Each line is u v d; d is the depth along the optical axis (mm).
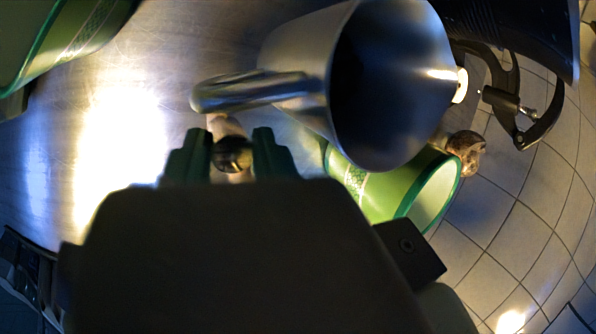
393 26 94
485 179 378
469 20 75
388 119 125
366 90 148
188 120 138
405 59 109
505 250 306
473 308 340
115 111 107
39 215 76
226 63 132
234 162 90
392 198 131
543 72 188
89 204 119
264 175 74
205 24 112
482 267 353
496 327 245
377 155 106
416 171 123
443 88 101
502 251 313
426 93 107
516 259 270
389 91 129
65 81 70
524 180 283
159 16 93
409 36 92
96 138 106
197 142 85
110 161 119
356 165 84
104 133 108
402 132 114
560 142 176
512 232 298
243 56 135
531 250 235
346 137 125
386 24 96
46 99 59
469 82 295
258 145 91
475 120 399
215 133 90
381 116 130
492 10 53
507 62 291
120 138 117
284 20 134
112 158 119
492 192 360
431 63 97
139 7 82
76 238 117
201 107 68
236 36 126
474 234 391
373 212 150
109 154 117
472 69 283
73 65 70
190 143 83
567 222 132
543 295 134
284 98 75
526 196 275
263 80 69
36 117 54
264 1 120
